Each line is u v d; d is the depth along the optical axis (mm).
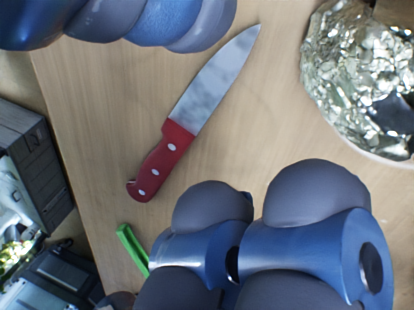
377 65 122
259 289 57
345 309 52
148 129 269
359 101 130
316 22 150
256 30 170
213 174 273
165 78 226
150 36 70
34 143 1847
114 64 236
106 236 459
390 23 122
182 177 294
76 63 252
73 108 292
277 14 168
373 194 219
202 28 74
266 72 192
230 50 184
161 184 297
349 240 56
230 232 81
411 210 215
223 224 80
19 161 1796
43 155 1966
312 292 53
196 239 80
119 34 64
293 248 60
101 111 278
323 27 144
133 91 247
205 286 74
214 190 87
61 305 2609
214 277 75
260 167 245
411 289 268
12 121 1793
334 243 55
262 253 64
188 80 219
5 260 2106
